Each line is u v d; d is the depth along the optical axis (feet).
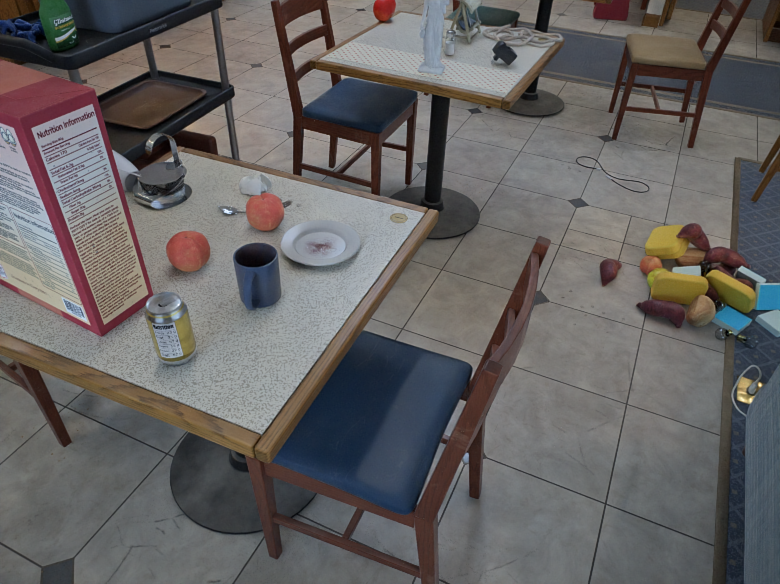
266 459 3.034
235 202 4.764
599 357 7.050
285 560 5.100
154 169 4.738
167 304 3.221
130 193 4.819
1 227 3.433
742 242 8.971
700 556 5.237
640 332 7.400
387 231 4.518
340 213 4.688
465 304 7.702
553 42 7.920
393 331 7.280
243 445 3.041
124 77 13.140
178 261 3.931
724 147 11.399
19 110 2.764
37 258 3.419
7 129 2.811
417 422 4.258
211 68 13.705
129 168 4.711
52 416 5.589
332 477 3.947
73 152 3.004
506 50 7.192
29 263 3.511
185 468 5.662
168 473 5.702
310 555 5.139
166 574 4.980
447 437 5.303
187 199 4.776
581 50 15.447
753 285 7.906
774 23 16.137
